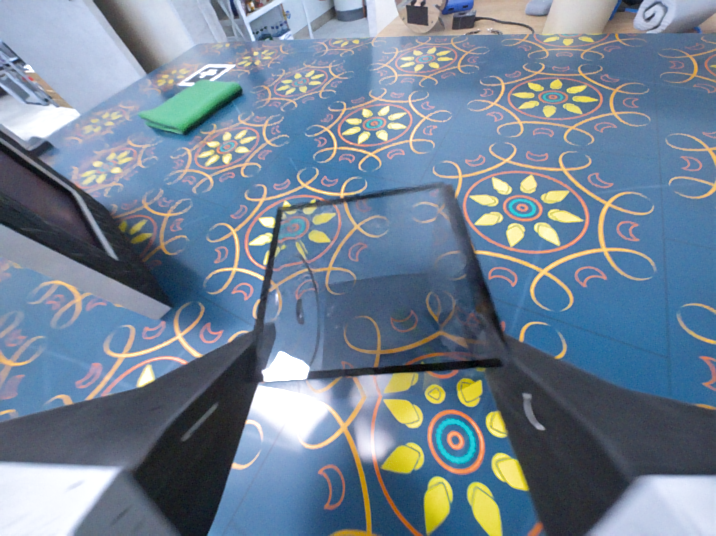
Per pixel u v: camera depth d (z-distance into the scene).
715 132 0.193
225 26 2.337
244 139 0.309
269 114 0.333
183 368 0.067
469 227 0.184
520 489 0.108
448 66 0.321
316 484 0.120
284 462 0.127
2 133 0.205
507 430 0.071
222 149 0.305
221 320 0.178
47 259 0.125
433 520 0.107
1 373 0.186
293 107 0.332
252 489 0.124
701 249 0.148
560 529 0.051
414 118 0.271
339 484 0.119
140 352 0.175
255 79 0.408
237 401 0.073
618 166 0.191
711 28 0.355
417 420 0.127
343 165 0.248
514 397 0.068
